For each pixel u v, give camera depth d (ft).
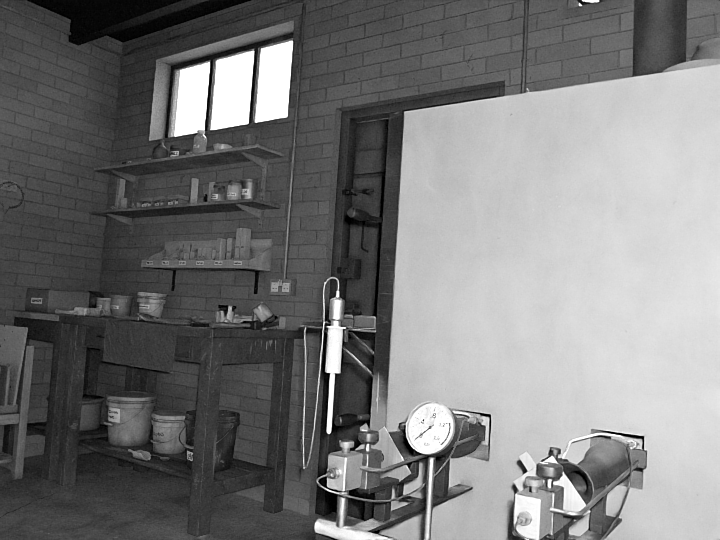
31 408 12.916
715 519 3.313
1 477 11.229
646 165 3.680
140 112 13.914
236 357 9.596
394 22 10.240
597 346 3.743
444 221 4.401
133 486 11.273
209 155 11.481
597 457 3.230
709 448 3.362
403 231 4.583
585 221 3.851
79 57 13.689
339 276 10.595
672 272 3.548
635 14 7.252
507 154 4.182
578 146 3.918
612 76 8.184
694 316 3.464
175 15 13.050
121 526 9.196
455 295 4.300
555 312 3.904
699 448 3.389
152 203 12.610
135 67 14.188
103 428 12.642
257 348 9.962
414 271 4.500
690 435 3.419
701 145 3.523
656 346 3.560
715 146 3.482
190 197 11.717
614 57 8.191
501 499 3.984
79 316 11.056
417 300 4.464
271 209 11.391
